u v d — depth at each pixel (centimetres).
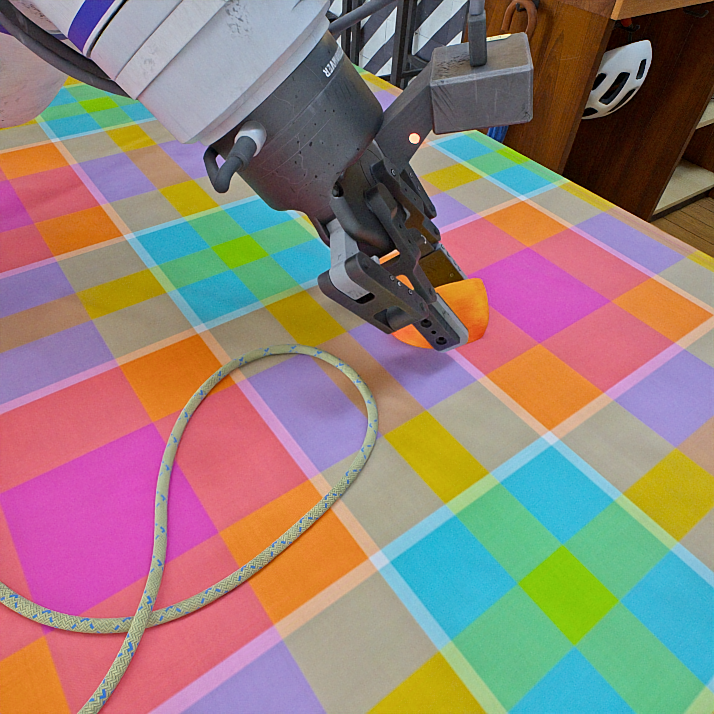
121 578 23.5
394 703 20.8
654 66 183.6
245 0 20.2
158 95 22.4
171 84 21.7
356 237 26.4
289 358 32.8
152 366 31.8
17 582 23.1
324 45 23.5
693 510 27.1
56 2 20.2
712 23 165.7
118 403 29.9
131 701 20.4
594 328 36.1
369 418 29.5
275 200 26.4
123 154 48.9
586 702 21.1
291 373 32.0
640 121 194.3
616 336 35.6
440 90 22.8
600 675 21.8
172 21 19.9
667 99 184.2
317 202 25.7
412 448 28.8
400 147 25.8
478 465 28.3
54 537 24.5
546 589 24.1
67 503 25.7
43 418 28.9
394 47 199.9
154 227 41.4
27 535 24.5
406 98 24.9
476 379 32.4
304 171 24.6
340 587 23.7
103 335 33.3
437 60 24.2
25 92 30.8
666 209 221.0
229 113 22.4
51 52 23.7
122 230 40.9
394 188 29.8
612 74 138.9
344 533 25.4
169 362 32.1
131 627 21.2
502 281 39.0
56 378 30.8
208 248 39.9
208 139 24.5
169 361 32.1
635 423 30.7
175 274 37.7
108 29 20.4
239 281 37.5
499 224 44.1
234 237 41.0
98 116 53.8
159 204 43.6
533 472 28.2
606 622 23.2
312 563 24.3
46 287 36.1
